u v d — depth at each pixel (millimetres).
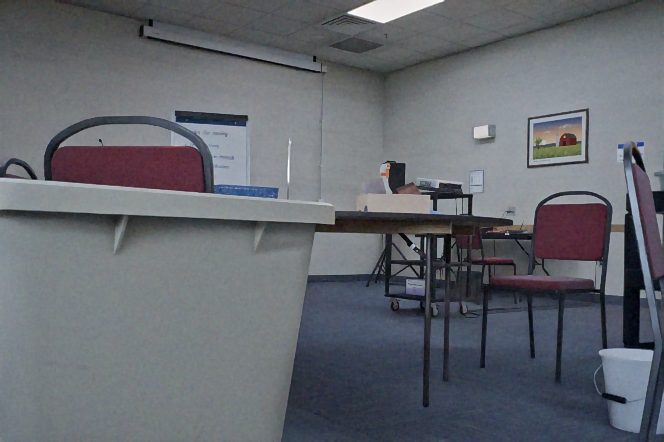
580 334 4692
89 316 721
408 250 9631
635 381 2260
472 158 8695
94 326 726
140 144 7895
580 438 2195
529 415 2470
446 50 8880
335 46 8768
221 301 849
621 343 4315
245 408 897
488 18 7562
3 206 629
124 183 1598
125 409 765
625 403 2288
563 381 3091
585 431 2278
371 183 2545
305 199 9311
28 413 686
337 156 9647
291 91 9171
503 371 3293
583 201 7365
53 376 699
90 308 721
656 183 6706
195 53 8316
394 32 8158
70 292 703
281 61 8938
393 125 9978
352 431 2213
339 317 5350
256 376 906
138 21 7880
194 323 822
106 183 1607
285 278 926
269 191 2774
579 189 7410
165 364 798
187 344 818
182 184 1571
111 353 744
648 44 6816
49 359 694
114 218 730
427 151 9375
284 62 8967
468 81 8790
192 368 827
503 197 8265
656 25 6754
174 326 801
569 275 7480
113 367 748
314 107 9402
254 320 893
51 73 7296
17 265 664
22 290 669
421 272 6145
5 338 669
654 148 6734
